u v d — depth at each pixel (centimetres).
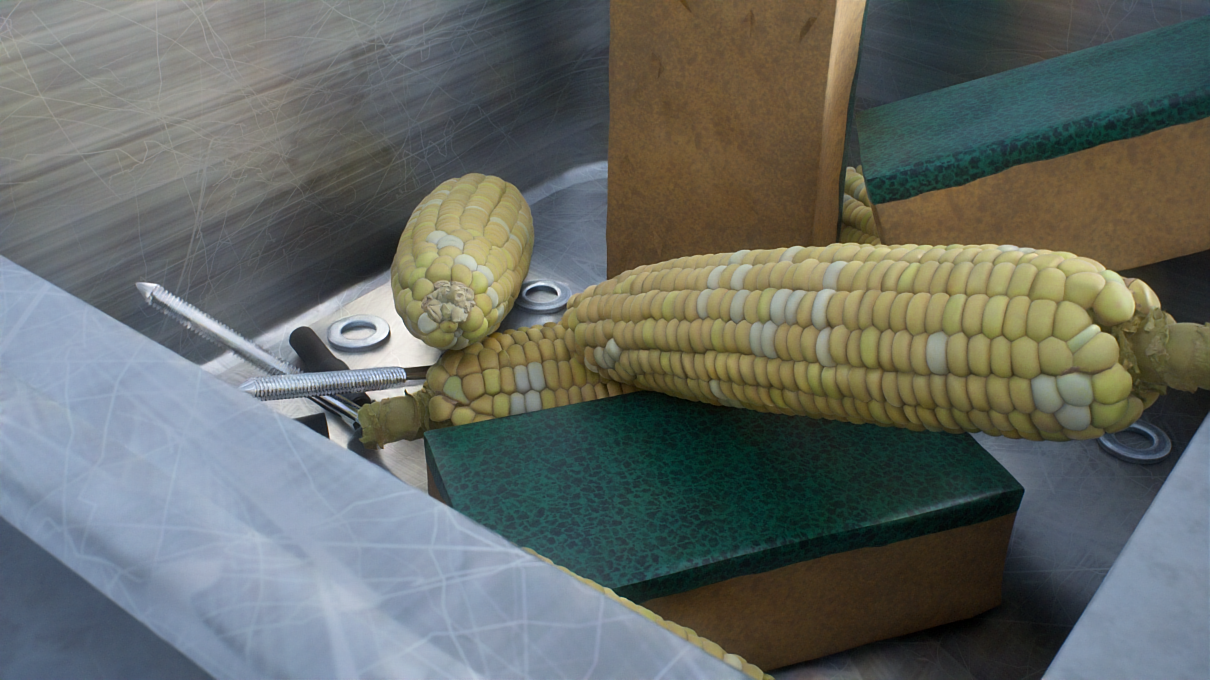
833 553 32.6
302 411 44.1
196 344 45.6
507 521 32.3
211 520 16.5
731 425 36.0
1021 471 41.8
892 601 34.3
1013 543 38.8
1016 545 38.7
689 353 33.9
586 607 15.4
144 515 16.5
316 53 46.3
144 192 42.1
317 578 15.7
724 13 40.7
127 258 42.3
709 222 45.0
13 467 17.3
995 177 34.1
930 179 34.4
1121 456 42.3
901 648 35.1
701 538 31.9
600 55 58.4
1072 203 34.4
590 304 37.0
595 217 56.8
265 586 15.4
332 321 49.1
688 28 41.5
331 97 47.4
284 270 47.9
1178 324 26.5
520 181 57.7
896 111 39.9
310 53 46.0
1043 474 41.7
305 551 16.2
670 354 34.4
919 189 34.5
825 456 34.8
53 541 16.4
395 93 49.9
